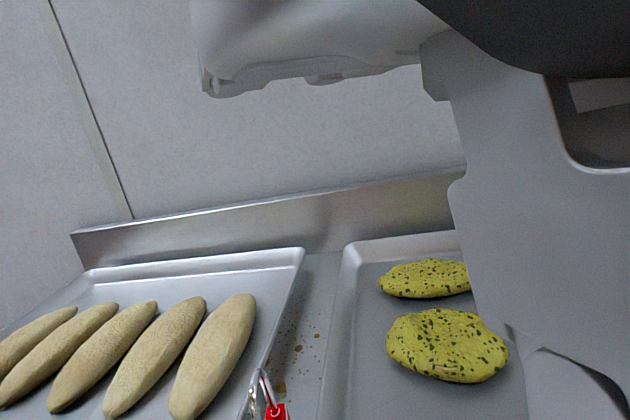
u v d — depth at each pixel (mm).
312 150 476
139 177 571
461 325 269
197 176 539
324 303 377
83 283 583
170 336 350
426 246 414
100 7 505
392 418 234
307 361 304
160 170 555
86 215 628
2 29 564
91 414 309
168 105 518
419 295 331
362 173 466
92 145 576
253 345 340
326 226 473
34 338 426
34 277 717
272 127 483
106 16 506
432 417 228
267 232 502
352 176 471
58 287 705
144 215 590
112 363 357
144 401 307
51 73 562
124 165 572
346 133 457
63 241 663
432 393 244
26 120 604
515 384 235
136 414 295
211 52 62
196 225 533
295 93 461
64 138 592
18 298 752
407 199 432
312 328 343
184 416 267
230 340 321
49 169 621
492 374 237
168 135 533
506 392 231
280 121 477
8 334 467
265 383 215
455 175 409
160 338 346
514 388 232
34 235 681
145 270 557
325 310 365
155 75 511
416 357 260
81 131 577
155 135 539
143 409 298
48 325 448
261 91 473
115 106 545
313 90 453
